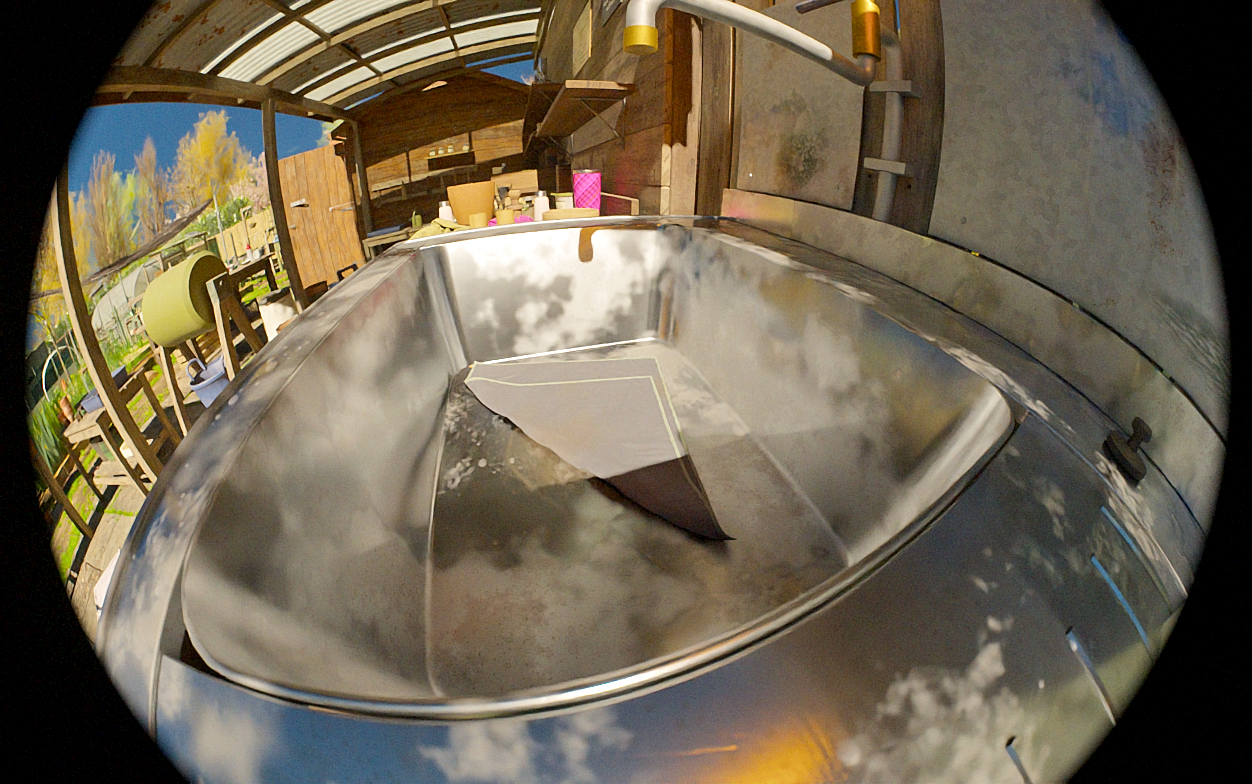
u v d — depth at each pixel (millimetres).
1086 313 118
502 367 511
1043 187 127
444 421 397
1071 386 127
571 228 465
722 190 654
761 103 457
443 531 270
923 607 53
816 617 58
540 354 541
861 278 295
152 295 427
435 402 383
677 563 256
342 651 97
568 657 188
